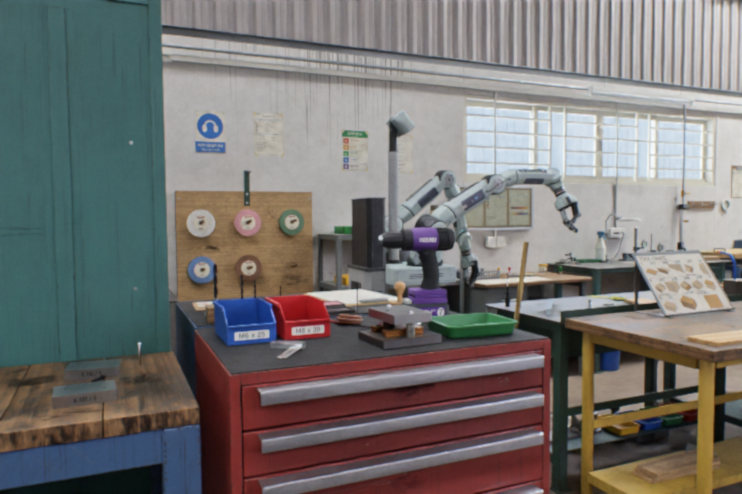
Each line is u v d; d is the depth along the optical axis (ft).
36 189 4.307
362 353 3.813
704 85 19.903
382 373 3.681
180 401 3.374
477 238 15.969
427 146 15.226
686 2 19.389
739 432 11.240
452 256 15.676
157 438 3.209
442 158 15.421
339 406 3.618
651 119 18.600
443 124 15.388
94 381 3.754
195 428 3.275
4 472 2.924
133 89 4.539
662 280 8.743
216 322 4.473
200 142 12.940
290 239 13.652
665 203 18.769
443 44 15.810
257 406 3.411
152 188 4.626
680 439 10.915
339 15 14.607
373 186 14.664
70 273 4.403
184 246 12.710
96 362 4.037
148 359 4.385
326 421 3.589
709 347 6.515
